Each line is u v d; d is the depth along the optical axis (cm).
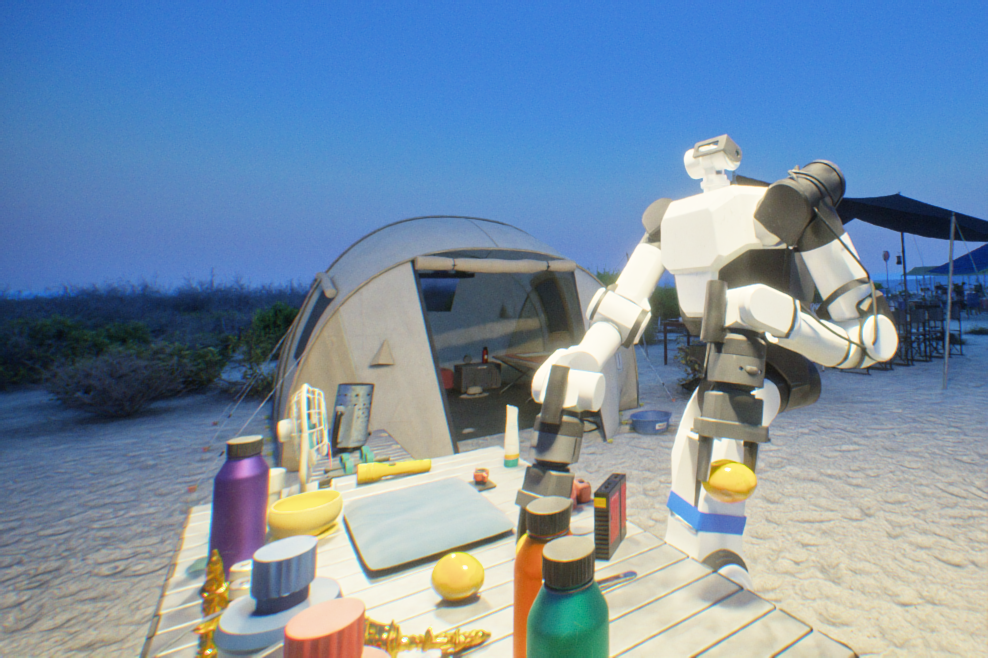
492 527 95.1
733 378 76.8
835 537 246.6
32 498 319.5
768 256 102.4
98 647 178.2
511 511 107.9
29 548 252.9
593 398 90.0
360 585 81.0
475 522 96.1
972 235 714.5
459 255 659.1
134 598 207.6
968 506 278.8
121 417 547.6
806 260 95.0
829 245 91.4
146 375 574.2
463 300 687.2
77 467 379.5
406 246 444.5
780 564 223.1
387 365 375.5
